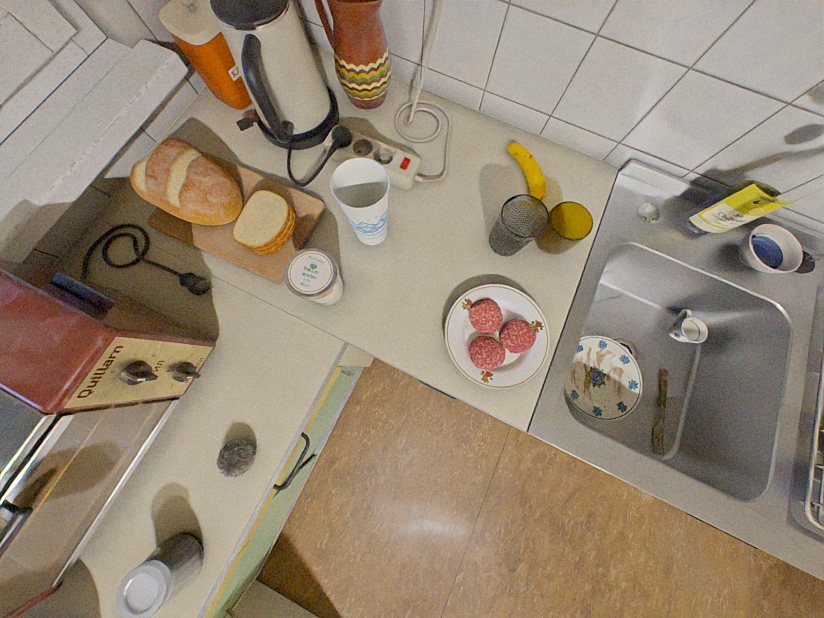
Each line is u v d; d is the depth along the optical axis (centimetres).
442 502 121.3
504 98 60.8
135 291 54.3
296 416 49.6
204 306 53.9
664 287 65.7
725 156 52.3
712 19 38.7
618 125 55.6
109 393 35.1
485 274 56.4
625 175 62.5
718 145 51.2
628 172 61.7
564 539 118.9
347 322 53.6
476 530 119.1
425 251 57.4
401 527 118.9
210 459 47.7
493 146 63.7
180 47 55.2
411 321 53.9
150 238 57.0
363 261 56.6
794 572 117.6
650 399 66.7
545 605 113.4
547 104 58.0
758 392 55.4
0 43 41.4
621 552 118.2
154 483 46.7
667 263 59.4
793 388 52.2
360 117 64.9
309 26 66.0
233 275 55.4
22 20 42.2
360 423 128.2
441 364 52.1
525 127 64.6
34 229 45.0
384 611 112.0
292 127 57.0
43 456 31.1
